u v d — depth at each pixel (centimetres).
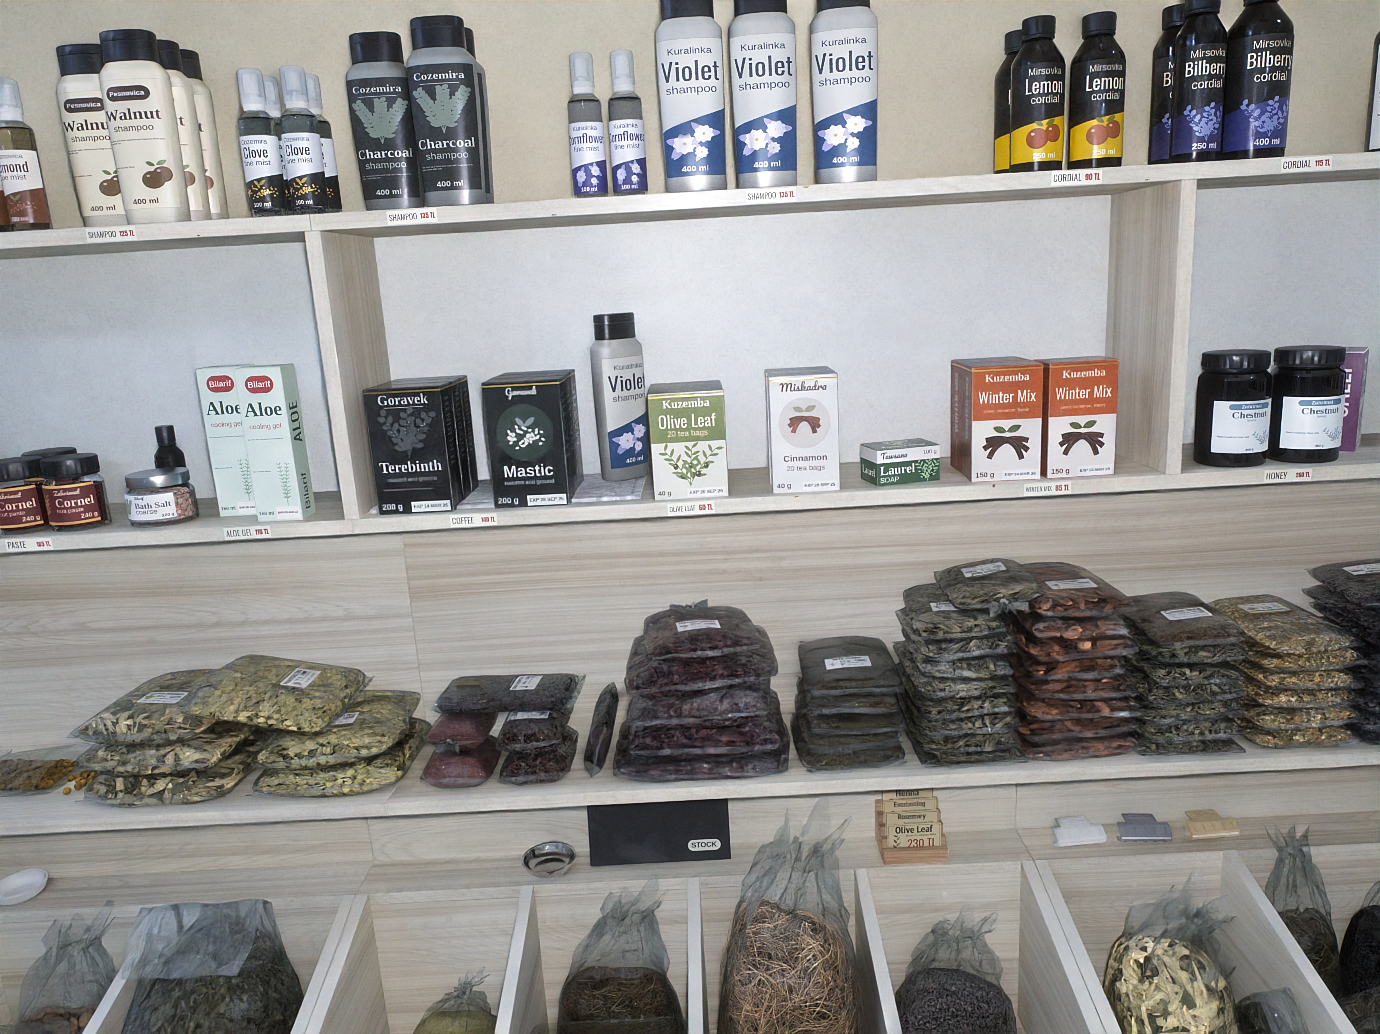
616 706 137.2
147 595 140.7
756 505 119.1
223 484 124.4
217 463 123.8
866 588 140.6
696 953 130.3
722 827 144.9
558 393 117.2
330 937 135.9
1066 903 142.9
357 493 119.3
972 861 141.8
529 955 136.4
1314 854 141.2
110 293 132.1
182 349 133.8
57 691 144.0
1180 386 116.0
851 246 130.8
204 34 125.5
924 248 130.9
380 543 139.0
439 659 143.0
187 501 123.7
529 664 143.2
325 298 113.6
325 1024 124.9
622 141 115.1
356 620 141.6
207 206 119.3
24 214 112.8
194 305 132.5
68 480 128.5
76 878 150.6
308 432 136.4
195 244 123.5
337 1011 128.9
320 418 136.0
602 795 125.7
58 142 128.5
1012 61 116.0
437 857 150.3
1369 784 147.7
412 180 117.5
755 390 135.1
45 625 141.7
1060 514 138.1
